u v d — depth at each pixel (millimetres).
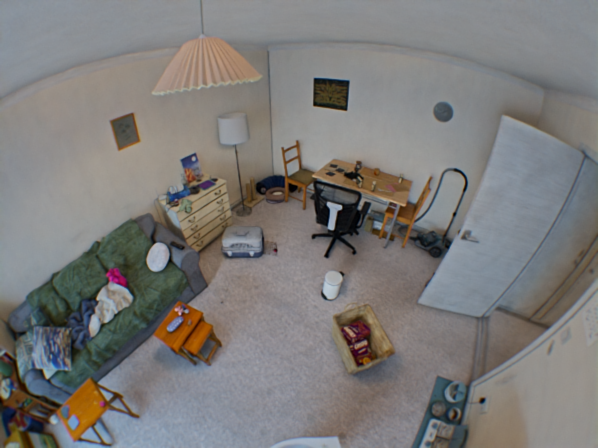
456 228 2692
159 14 683
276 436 1207
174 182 2562
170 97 2112
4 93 610
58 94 1142
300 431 1239
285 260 2722
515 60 809
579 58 234
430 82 2061
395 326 1944
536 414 405
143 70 1731
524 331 1520
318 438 962
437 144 2375
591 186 783
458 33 797
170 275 1937
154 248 2003
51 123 1184
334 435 1195
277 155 3986
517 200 1152
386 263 2624
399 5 646
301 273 2557
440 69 1912
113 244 1810
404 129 2542
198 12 797
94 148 1622
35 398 705
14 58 332
